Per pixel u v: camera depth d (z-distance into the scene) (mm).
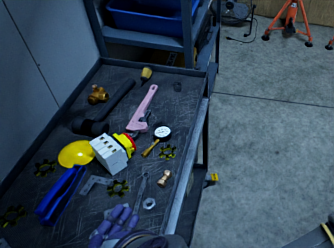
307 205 1767
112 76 1102
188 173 866
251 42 3031
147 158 868
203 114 1050
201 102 1093
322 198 1819
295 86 2607
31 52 855
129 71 1138
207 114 1307
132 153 872
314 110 2412
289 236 1611
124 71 1134
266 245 1556
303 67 2848
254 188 1794
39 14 868
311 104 2461
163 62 1581
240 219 1637
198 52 1859
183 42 1196
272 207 1721
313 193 1835
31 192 741
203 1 1558
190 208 1496
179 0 1403
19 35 804
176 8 1430
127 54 1538
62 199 709
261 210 1696
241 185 1795
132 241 339
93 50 1196
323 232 326
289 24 3055
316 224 1688
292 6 2986
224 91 2404
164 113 1009
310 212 1737
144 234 349
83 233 691
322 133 2233
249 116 2240
